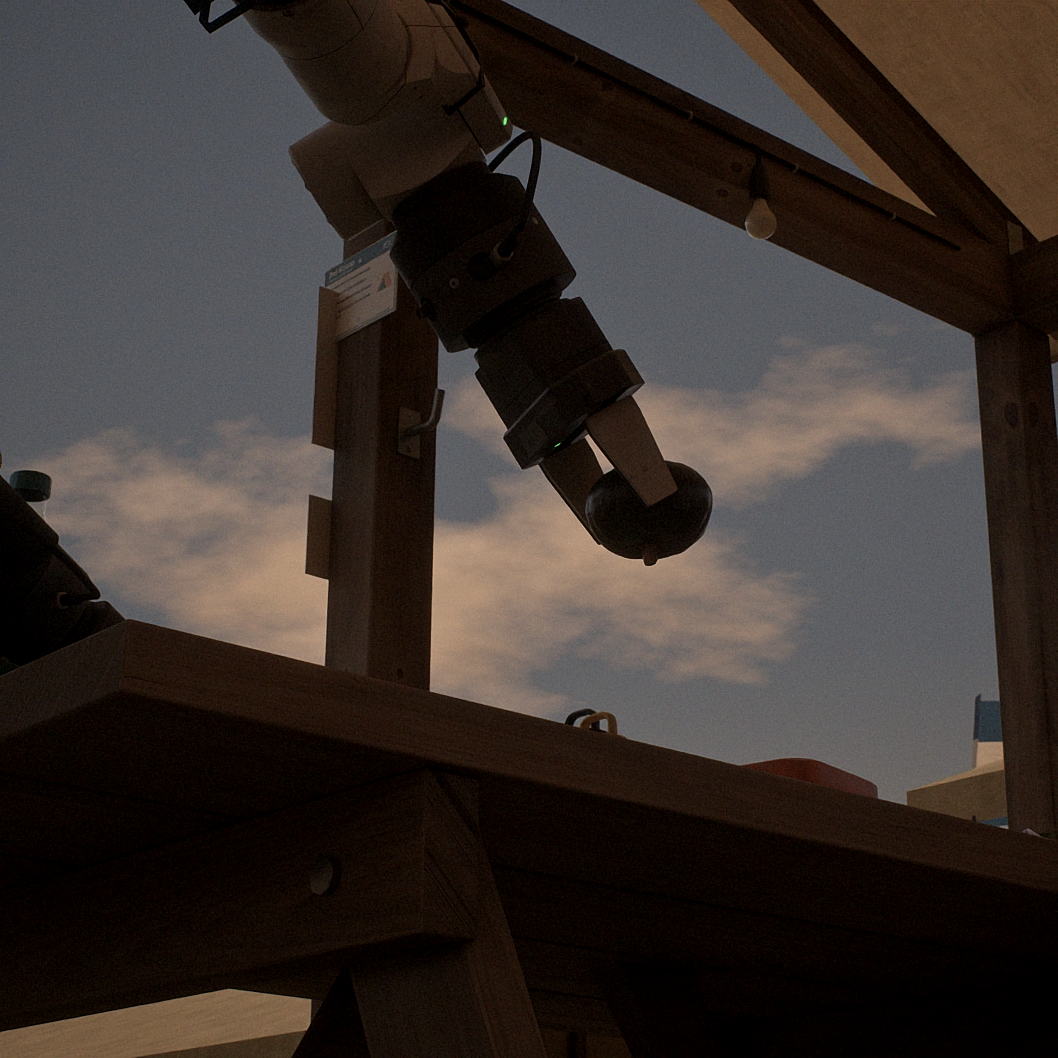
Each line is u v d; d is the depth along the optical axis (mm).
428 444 2597
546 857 1304
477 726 1113
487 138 1253
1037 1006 1738
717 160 3114
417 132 1240
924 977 1729
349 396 2614
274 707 1032
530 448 1262
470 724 1110
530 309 1239
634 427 1218
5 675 1074
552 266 1235
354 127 1246
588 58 2985
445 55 1187
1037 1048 1728
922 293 3444
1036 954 1626
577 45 2977
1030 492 3419
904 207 3397
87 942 1314
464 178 1242
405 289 2639
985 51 3399
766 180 3118
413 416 2589
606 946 1597
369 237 2667
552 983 1764
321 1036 1480
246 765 1101
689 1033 1694
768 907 1450
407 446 2570
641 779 1180
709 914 1475
